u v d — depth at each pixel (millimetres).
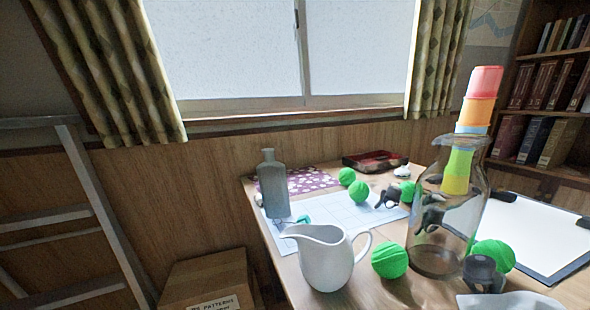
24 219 586
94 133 673
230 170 913
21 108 604
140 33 592
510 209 589
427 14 957
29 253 734
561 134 1265
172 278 861
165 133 704
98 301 891
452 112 1356
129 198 796
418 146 1346
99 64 598
